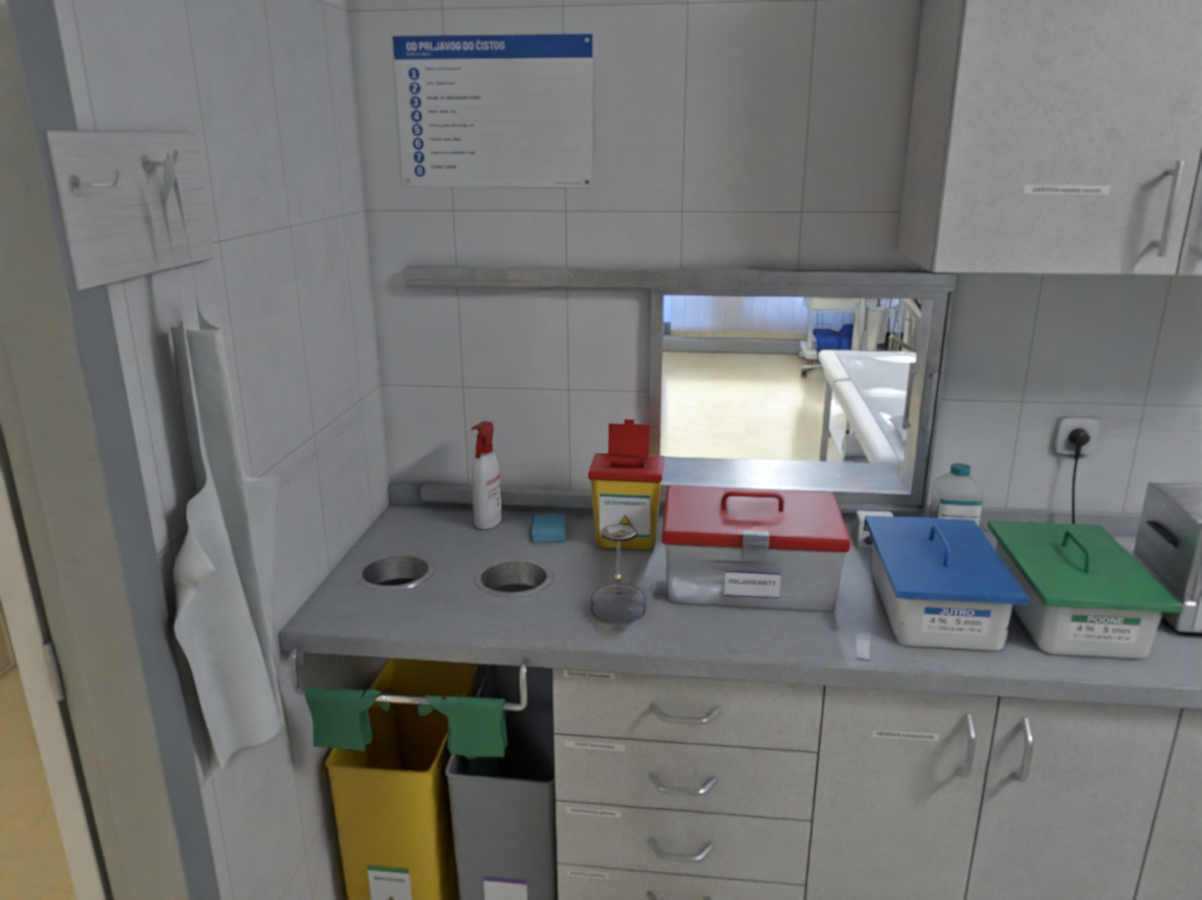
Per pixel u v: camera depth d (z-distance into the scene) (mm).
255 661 1362
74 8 1044
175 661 1278
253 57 1459
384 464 2141
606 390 2035
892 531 1729
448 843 1930
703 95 1805
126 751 1253
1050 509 2000
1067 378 1902
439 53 1838
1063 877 1605
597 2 1772
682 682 1567
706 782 1631
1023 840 1590
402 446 2143
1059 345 1881
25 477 1141
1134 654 1506
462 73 1845
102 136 1079
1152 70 1415
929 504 2031
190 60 1281
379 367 2083
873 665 1502
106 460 1113
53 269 1026
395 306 2030
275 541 1456
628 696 1590
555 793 1754
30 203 1003
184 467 1301
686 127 1828
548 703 2133
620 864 1718
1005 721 1515
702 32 1767
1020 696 1474
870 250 1864
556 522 2027
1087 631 1500
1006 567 1582
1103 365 1884
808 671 1507
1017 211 1507
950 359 1918
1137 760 1509
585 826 1698
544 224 1928
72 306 1043
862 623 1632
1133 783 1525
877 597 1724
